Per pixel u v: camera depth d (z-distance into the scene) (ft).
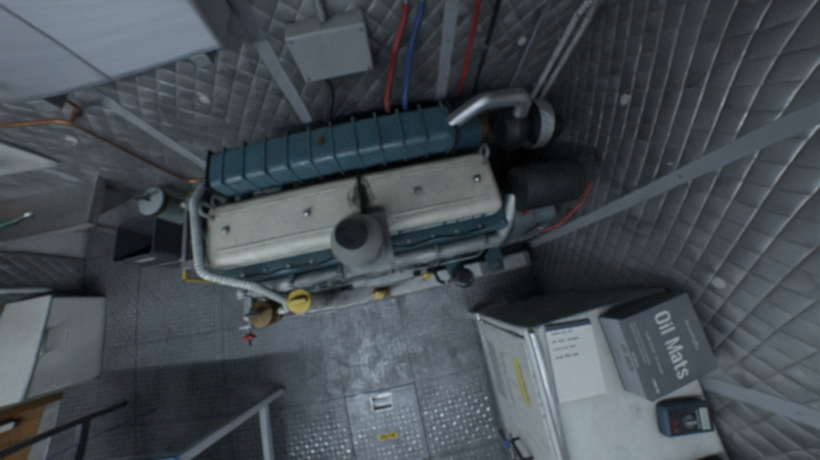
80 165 2.489
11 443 3.963
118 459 2.118
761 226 1.388
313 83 2.437
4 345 3.548
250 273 2.428
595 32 2.319
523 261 4.365
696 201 1.780
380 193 2.337
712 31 1.410
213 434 2.588
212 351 4.521
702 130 1.627
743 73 1.320
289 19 1.791
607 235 2.834
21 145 2.067
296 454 4.019
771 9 1.168
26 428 4.025
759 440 1.543
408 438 4.121
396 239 2.528
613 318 1.897
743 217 1.479
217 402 4.247
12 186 2.508
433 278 4.288
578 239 3.380
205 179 2.019
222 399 4.266
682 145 1.798
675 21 1.600
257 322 2.693
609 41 2.197
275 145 2.124
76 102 1.838
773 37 1.179
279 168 2.080
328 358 4.518
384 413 4.245
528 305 3.293
